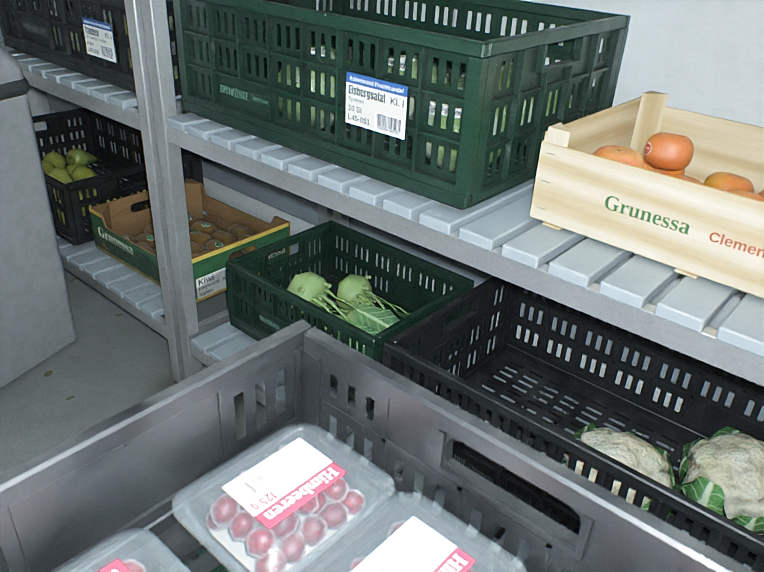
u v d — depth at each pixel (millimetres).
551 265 766
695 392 1164
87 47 1335
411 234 894
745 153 944
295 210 1802
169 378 1547
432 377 1024
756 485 950
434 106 907
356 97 915
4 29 1554
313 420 547
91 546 438
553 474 399
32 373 1539
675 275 774
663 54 1083
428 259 1548
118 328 1711
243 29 1033
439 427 449
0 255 1385
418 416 464
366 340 1161
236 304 1412
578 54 952
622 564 390
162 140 1208
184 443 469
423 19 1356
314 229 1521
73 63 1396
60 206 1715
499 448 419
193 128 1137
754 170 944
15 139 1352
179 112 2032
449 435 450
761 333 656
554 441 896
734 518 944
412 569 414
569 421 1218
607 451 970
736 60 1018
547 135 814
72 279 1909
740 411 1123
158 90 1162
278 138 1052
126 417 423
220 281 1563
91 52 1331
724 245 714
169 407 442
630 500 940
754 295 721
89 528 431
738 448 991
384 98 883
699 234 728
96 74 1350
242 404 1480
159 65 1141
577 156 792
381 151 934
